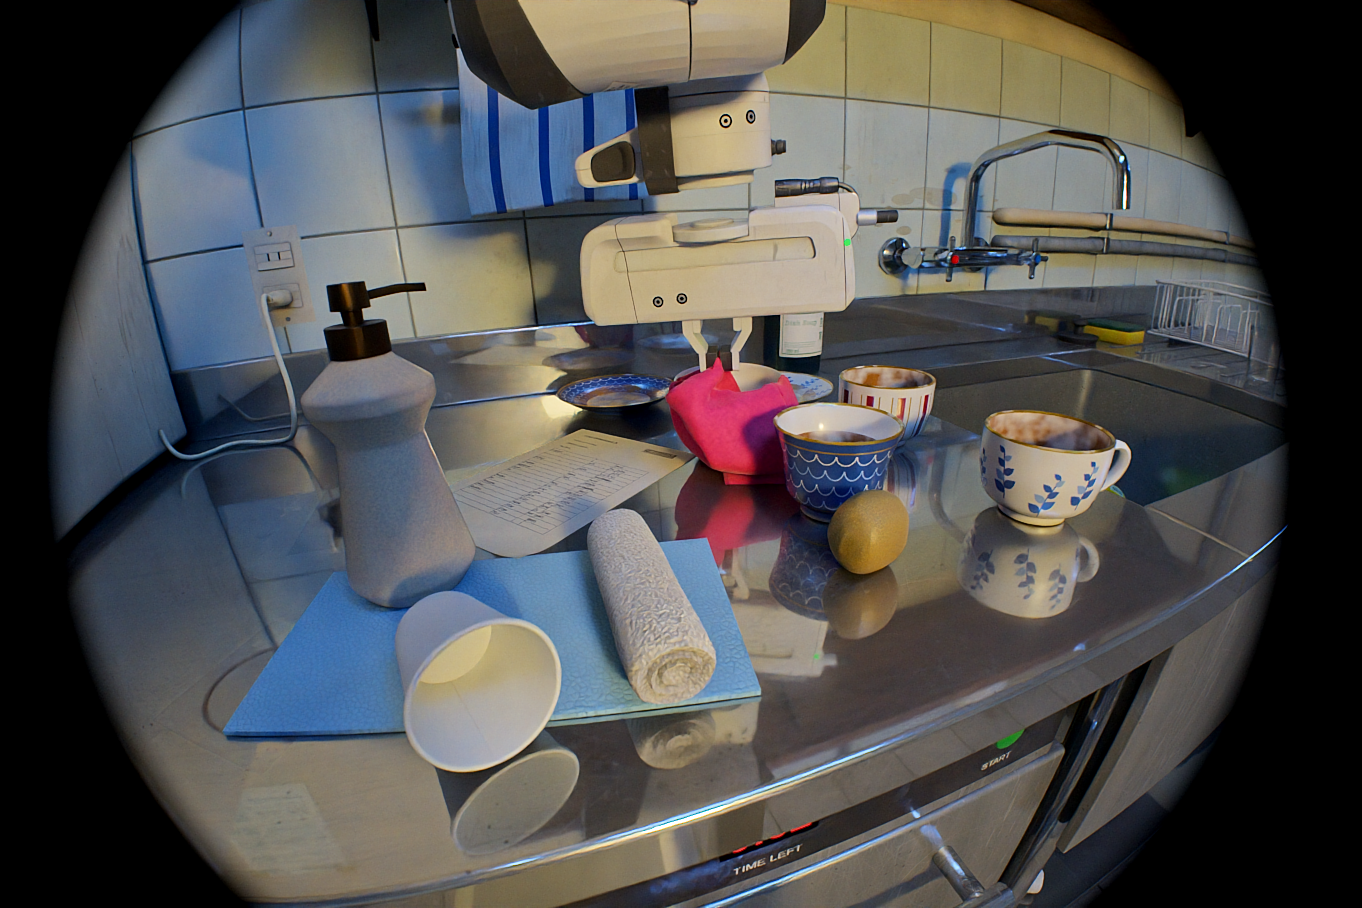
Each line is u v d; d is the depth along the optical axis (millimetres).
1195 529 327
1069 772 398
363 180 587
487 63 231
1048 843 426
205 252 558
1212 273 1112
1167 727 366
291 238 583
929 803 326
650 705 227
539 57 229
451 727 212
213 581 325
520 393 705
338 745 211
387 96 563
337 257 606
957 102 769
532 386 707
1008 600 280
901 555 327
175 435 548
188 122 501
